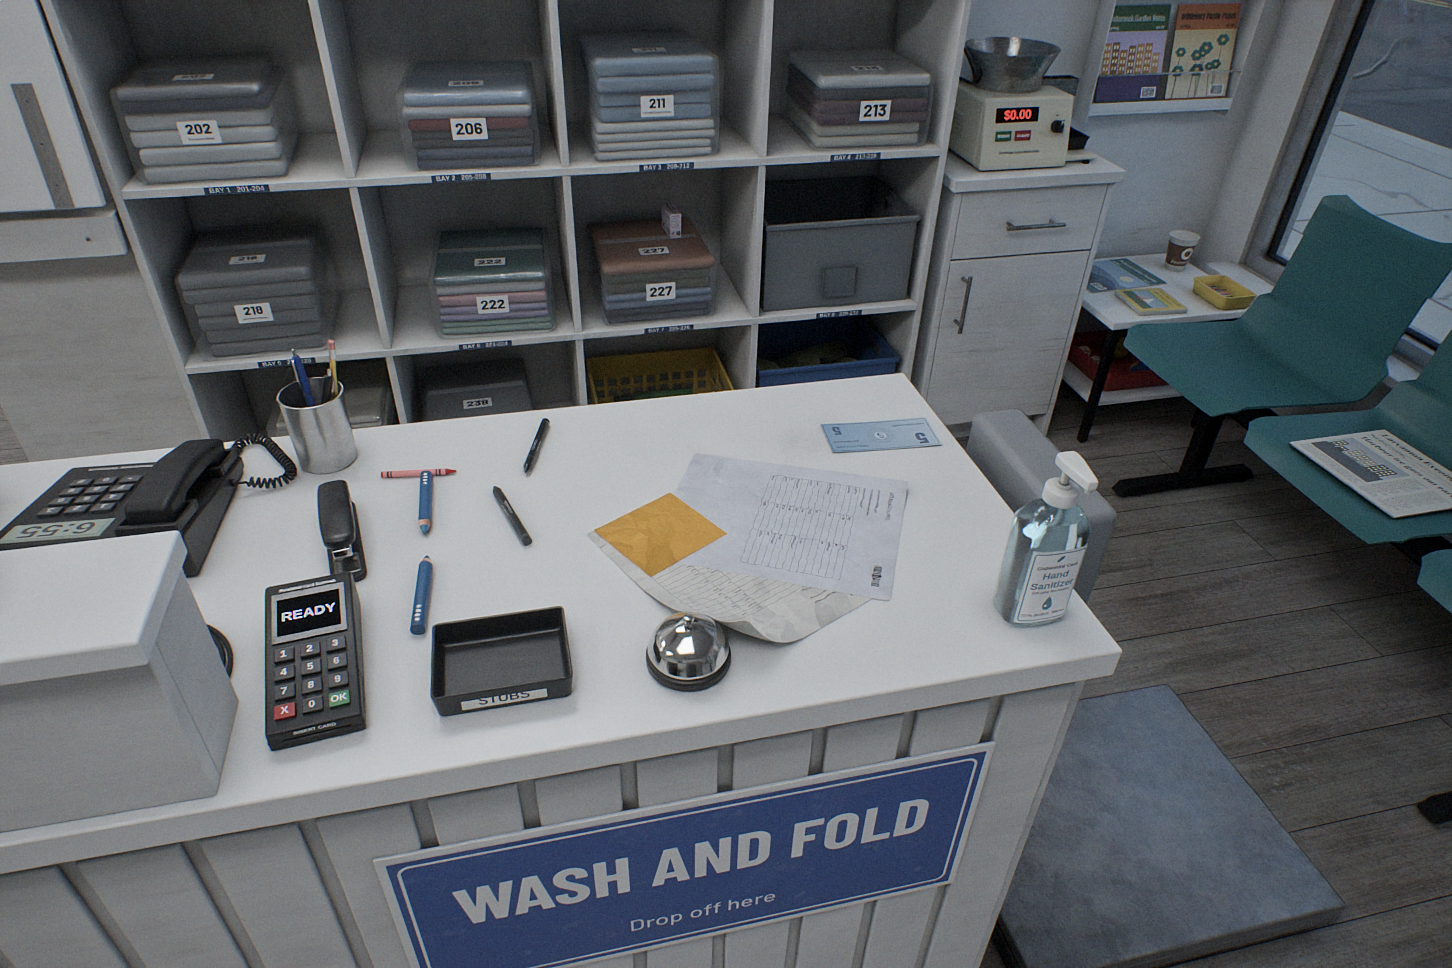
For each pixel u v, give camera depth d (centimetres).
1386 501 196.0
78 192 187.8
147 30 209.7
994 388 278.1
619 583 101.5
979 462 126.4
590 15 228.7
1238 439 297.6
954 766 102.9
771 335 290.5
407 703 87.4
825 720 90.2
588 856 96.9
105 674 68.8
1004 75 234.9
